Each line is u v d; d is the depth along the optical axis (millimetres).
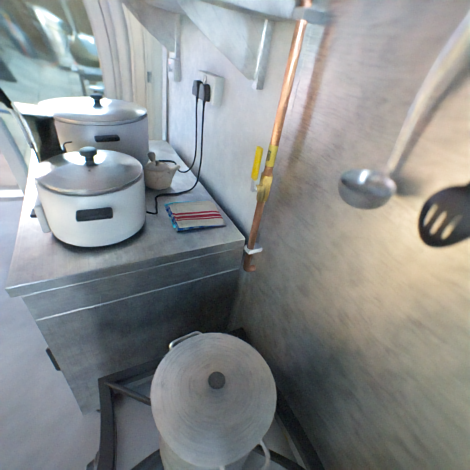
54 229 661
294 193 635
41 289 603
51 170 617
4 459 1039
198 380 557
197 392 538
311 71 521
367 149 449
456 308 371
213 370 579
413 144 381
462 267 356
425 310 407
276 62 606
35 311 631
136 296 760
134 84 2014
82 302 682
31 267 615
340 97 475
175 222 829
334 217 541
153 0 805
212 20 537
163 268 743
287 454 760
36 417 1098
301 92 557
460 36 311
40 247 671
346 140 483
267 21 578
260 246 812
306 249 633
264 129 695
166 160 1201
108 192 627
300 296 686
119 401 803
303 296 675
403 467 515
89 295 679
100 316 741
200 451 468
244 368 595
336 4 455
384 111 409
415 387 447
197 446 472
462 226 302
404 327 443
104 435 677
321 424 698
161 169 955
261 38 600
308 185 590
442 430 436
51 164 639
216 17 537
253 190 660
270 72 631
